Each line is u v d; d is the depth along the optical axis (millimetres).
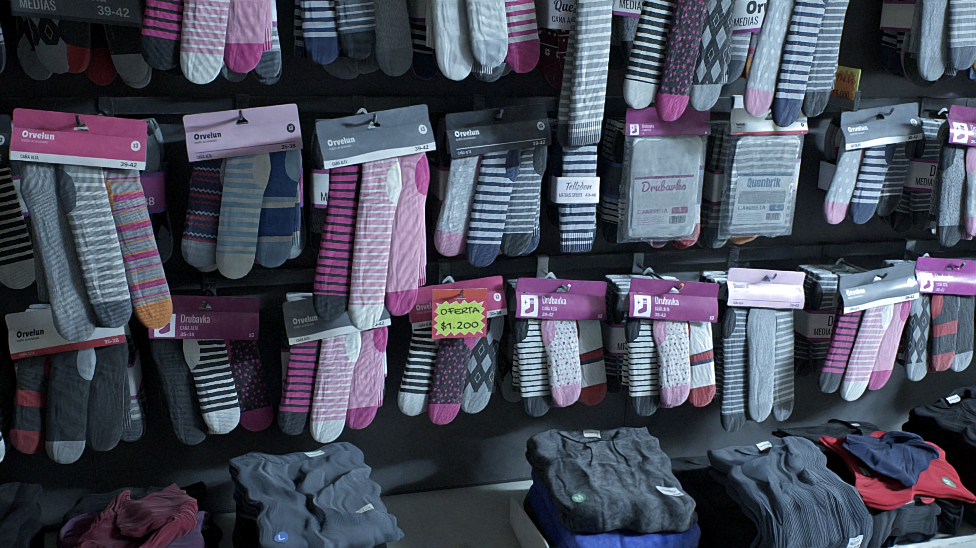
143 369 1729
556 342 1731
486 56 1501
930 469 1822
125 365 1539
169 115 1600
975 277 1959
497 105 1713
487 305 1693
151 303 1433
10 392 1611
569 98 1535
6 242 1421
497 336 1728
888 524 1756
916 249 2068
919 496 1779
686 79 1557
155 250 1412
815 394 2165
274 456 1677
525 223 1643
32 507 1520
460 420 1939
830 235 2036
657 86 1557
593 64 1515
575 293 1729
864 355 1868
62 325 1399
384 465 1926
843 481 1651
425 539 1797
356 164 1441
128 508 1514
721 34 1550
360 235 1471
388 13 1506
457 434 1948
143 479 1798
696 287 1732
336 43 1502
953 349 1989
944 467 1831
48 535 1770
